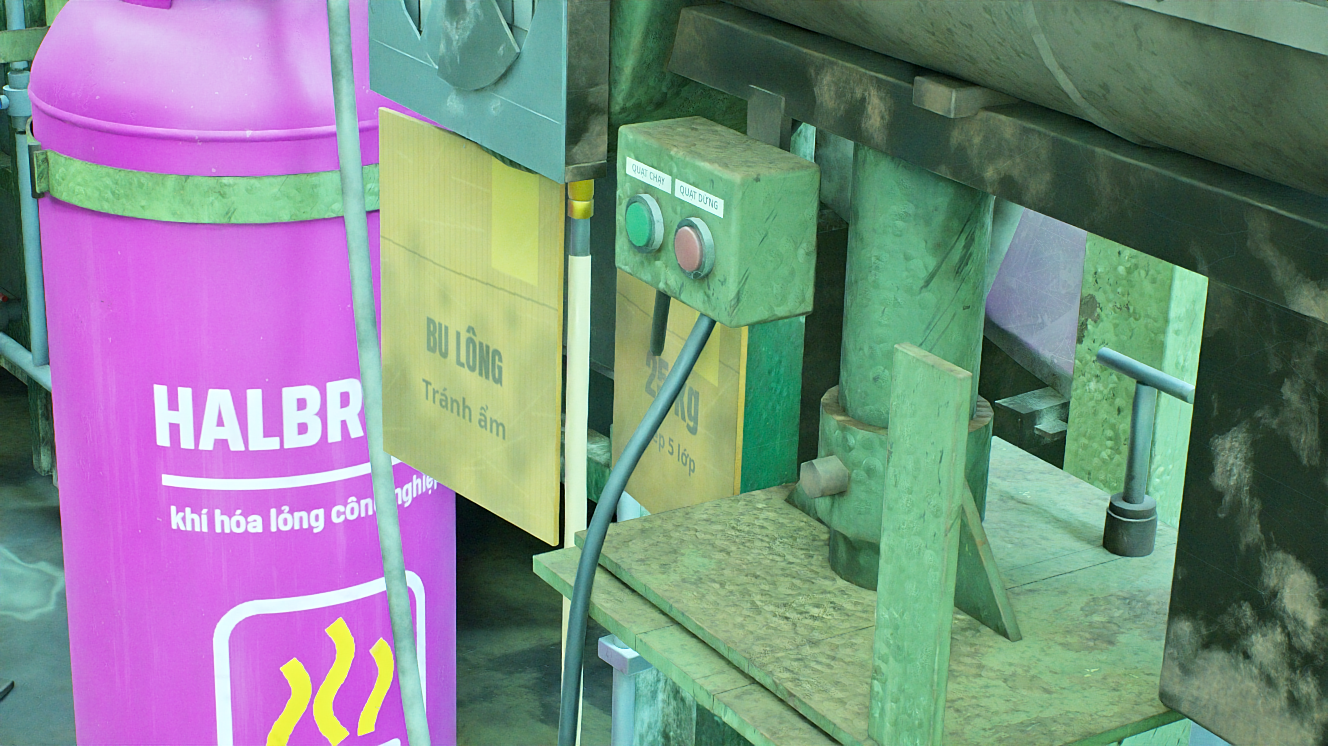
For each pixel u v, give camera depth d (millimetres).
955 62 977
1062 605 1167
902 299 1117
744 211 1103
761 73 1158
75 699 2169
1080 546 1236
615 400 1478
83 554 2061
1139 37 826
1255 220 884
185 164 1864
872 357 1135
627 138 1176
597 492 2412
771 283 1126
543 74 1241
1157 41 819
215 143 1857
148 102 1856
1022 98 986
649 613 1176
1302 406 932
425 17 1379
